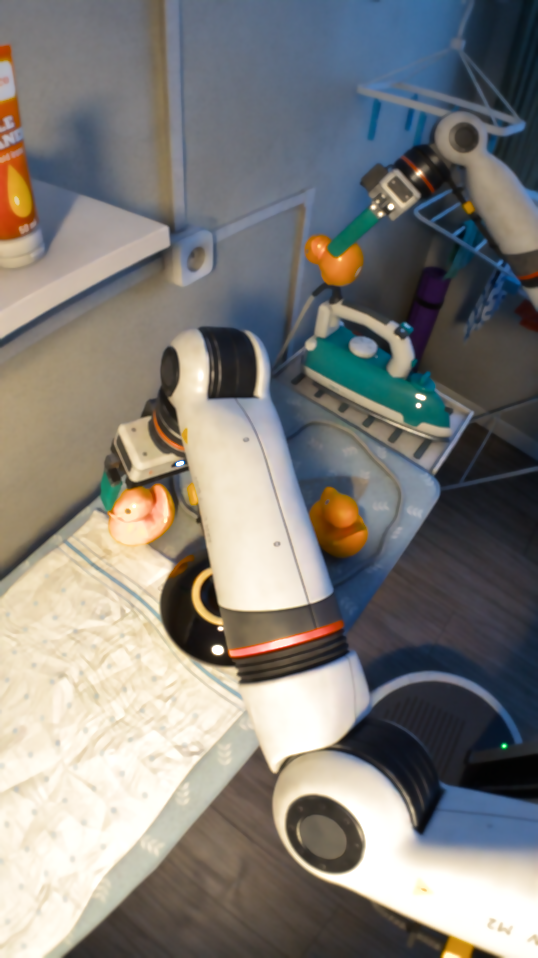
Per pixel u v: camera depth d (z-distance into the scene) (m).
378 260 1.343
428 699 1.106
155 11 0.403
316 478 0.694
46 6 0.323
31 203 0.276
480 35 0.995
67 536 0.616
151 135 0.516
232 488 0.292
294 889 1.018
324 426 0.755
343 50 0.666
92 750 0.459
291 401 0.784
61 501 0.800
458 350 1.901
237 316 0.926
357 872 0.202
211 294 0.817
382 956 0.908
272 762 0.250
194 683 0.513
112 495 0.454
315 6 0.557
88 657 0.521
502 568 1.623
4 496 0.676
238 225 0.742
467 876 0.177
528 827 0.191
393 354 0.723
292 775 0.241
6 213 0.265
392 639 1.459
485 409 1.991
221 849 1.076
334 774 0.226
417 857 0.193
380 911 0.220
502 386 1.860
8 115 0.235
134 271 0.626
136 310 0.692
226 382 0.323
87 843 0.400
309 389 0.833
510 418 1.928
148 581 0.584
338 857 0.231
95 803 0.425
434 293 1.672
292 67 0.612
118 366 0.732
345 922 0.965
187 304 0.781
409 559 1.634
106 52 0.399
